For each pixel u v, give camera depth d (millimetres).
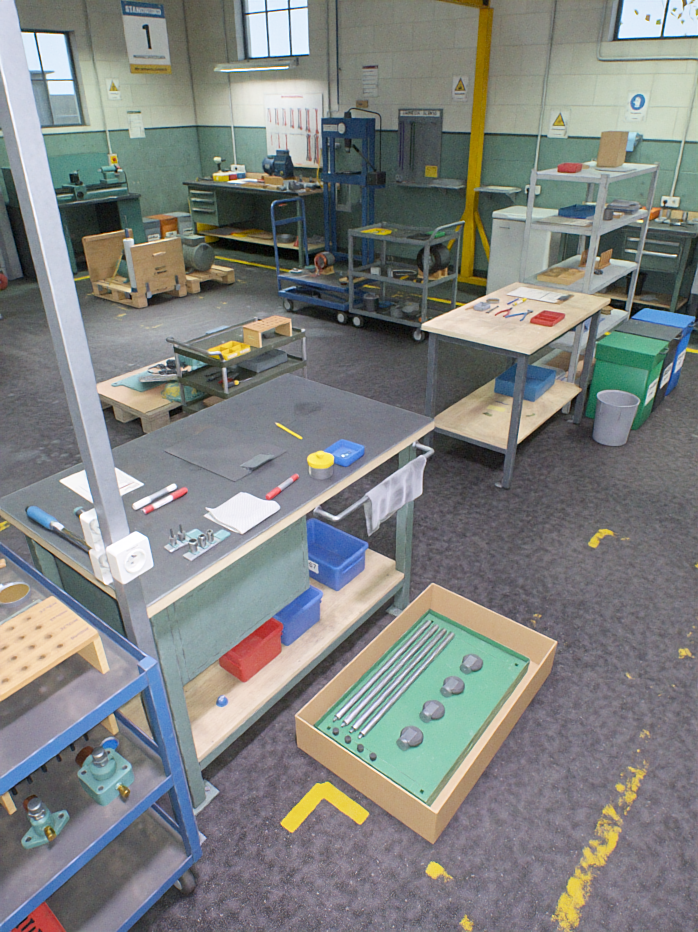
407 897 1670
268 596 1847
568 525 3121
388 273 5378
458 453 3753
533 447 3811
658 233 5379
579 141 5985
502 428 3477
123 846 1644
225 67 7774
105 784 1393
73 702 1239
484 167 6651
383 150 7296
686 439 3888
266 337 3950
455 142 6735
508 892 1678
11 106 862
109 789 1390
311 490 1820
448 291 6834
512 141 6367
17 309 6394
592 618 2565
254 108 8193
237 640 1795
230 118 8506
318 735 1951
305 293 6220
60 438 3952
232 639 1775
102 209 8000
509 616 2580
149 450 2032
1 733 1177
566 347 4024
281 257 8327
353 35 6955
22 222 7155
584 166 3912
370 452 2011
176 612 1564
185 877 1625
